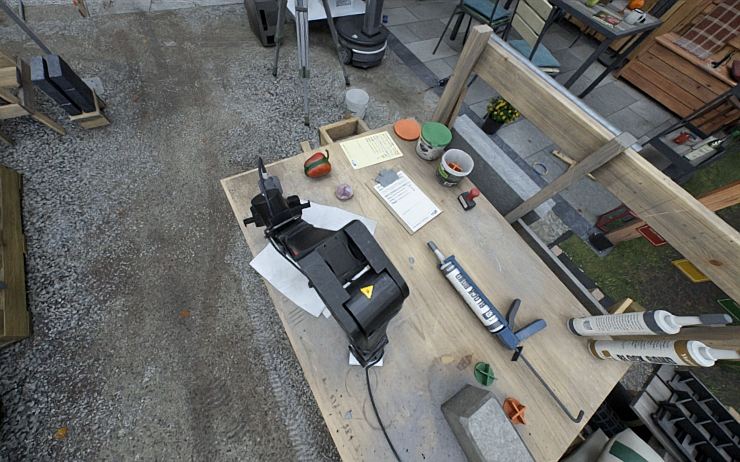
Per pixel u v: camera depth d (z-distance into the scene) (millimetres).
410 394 559
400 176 847
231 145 1766
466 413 478
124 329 1170
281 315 597
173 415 1054
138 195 1490
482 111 2383
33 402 1013
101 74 1905
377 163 867
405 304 652
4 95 1334
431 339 621
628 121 2677
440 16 3217
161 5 2443
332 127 1794
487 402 486
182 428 1039
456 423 494
